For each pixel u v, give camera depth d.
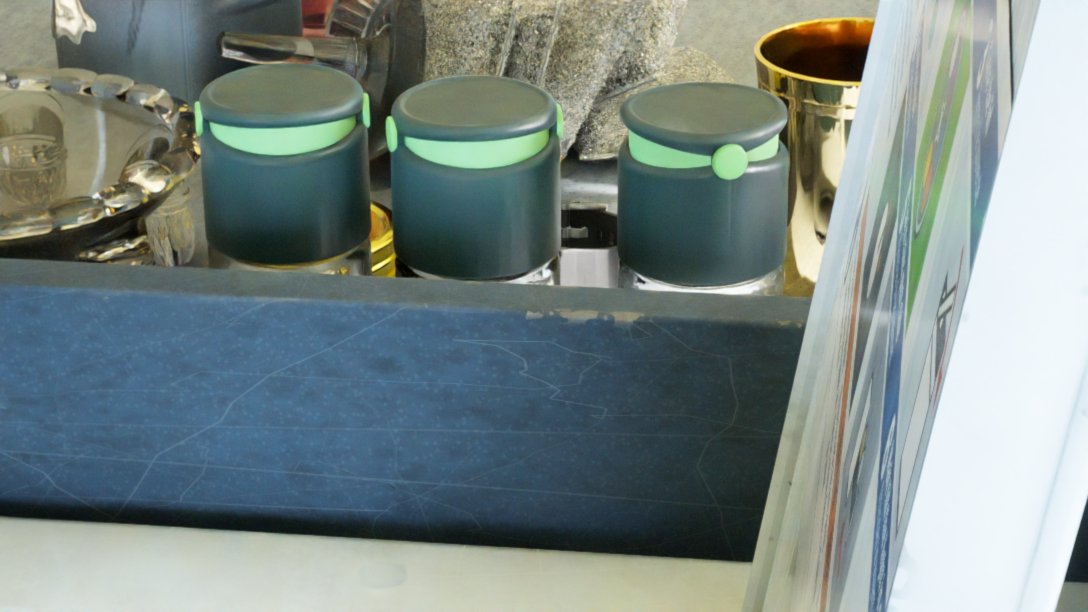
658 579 0.870
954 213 0.385
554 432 0.892
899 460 0.390
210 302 0.891
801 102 1.033
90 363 0.906
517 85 0.988
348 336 0.888
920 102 0.530
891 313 0.480
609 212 1.117
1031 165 0.267
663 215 0.952
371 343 0.888
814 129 1.034
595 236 1.122
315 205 0.973
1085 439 0.277
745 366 0.873
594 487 0.898
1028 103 0.266
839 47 1.094
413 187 0.961
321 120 0.963
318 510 0.916
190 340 0.897
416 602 0.859
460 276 0.966
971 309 0.275
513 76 1.164
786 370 0.871
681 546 0.902
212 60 1.226
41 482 0.927
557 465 0.896
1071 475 0.279
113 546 0.893
